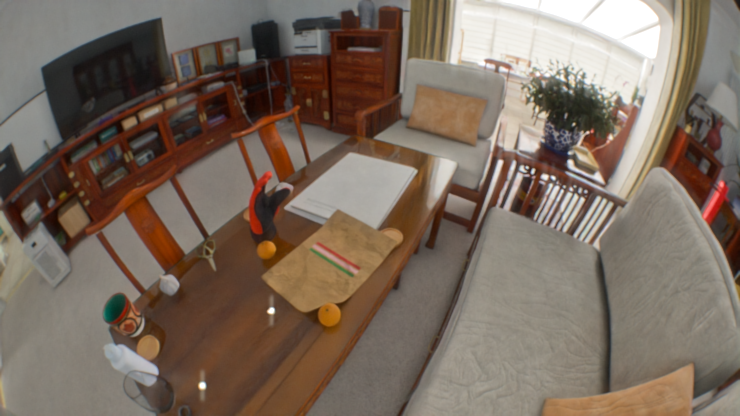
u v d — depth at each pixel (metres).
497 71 3.215
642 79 2.746
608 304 0.622
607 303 0.647
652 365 0.279
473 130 1.500
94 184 1.378
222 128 2.413
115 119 1.341
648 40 1.838
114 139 1.408
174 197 1.834
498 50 4.580
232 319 0.541
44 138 0.909
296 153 2.339
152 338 0.457
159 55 1.576
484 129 1.572
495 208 1.077
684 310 0.248
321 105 2.599
